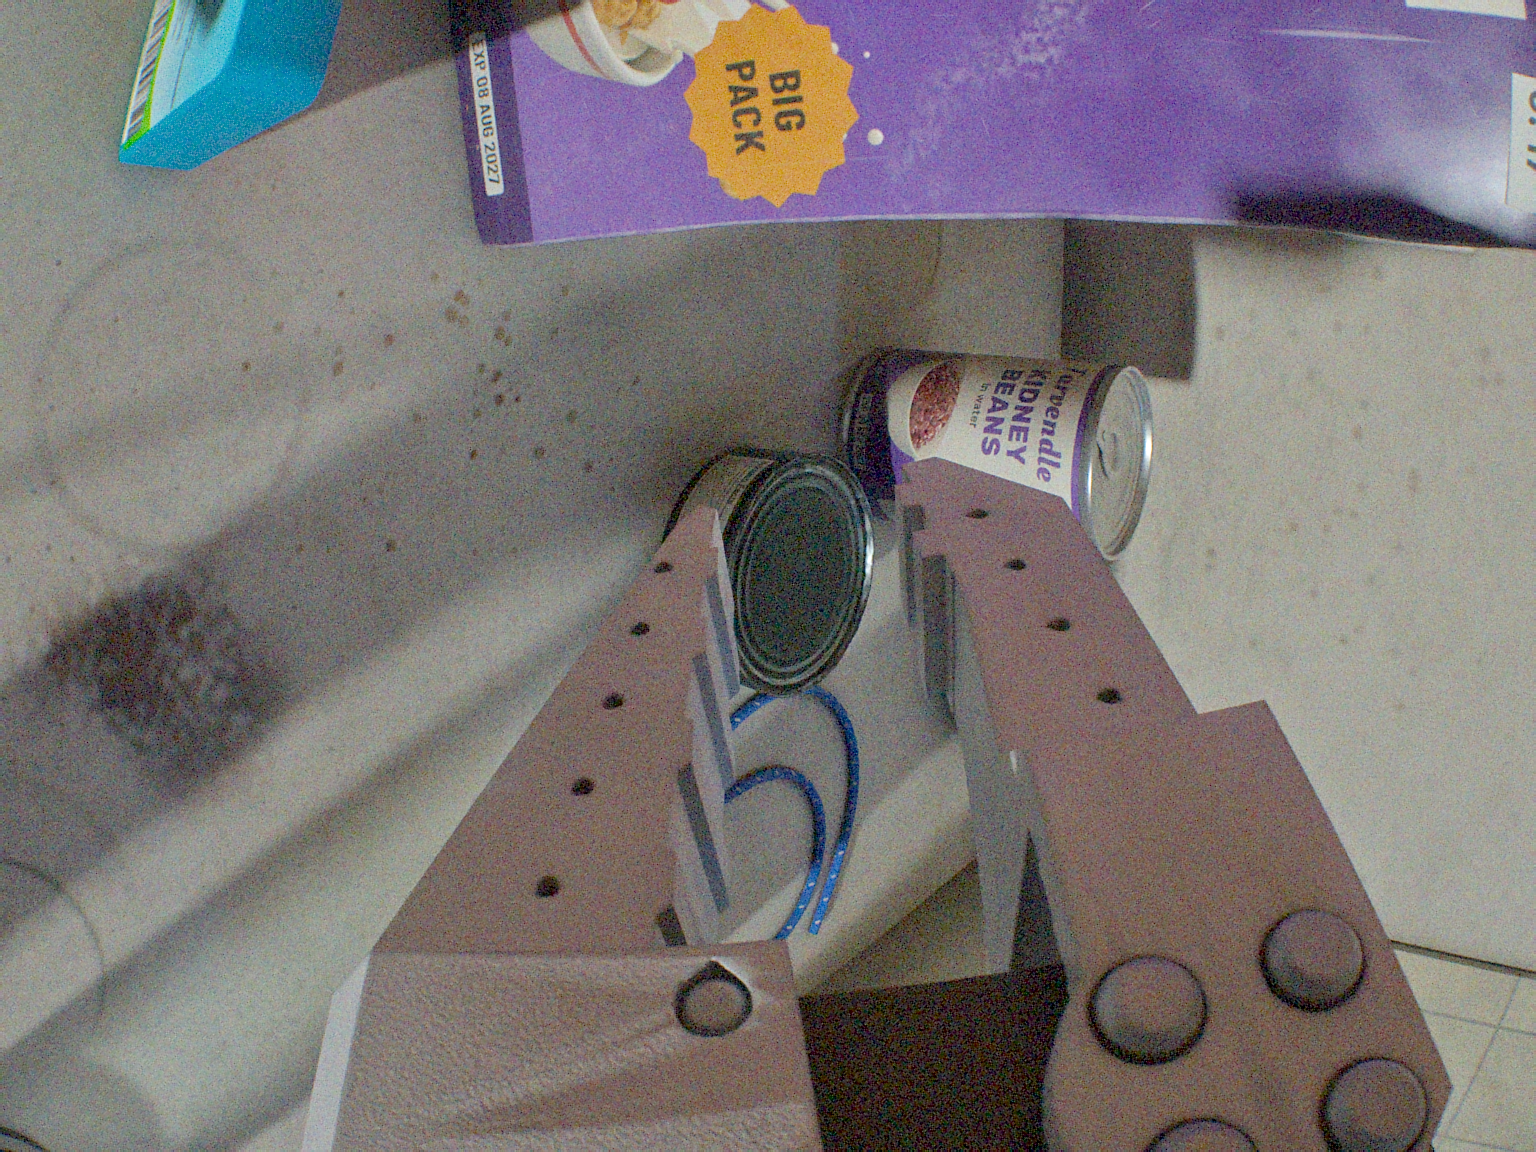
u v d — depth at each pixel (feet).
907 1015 0.178
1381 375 1.577
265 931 0.761
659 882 0.220
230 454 0.691
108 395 0.597
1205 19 0.423
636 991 0.175
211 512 0.685
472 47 0.752
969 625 0.284
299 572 0.759
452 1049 0.166
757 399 1.194
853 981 1.702
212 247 0.642
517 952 0.183
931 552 0.315
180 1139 0.681
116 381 0.600
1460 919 1.586
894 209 0.584
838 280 1.283
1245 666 1.841
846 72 0.564
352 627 0.808
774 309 1.190
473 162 0.805
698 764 0.266
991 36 0.499
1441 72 0.357
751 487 1.063
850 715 1.481
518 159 0.768
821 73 0.574
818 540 1.172
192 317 0.641
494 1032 0.169
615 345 1.000
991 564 0.305
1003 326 1.684
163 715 0.669
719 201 0.663
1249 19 0.408
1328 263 1.599
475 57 0.754
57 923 0.593
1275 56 0.409
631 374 1.025
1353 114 0.397
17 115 0.481
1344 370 1.621
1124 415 1.227
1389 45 0.368
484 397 0.883
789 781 1.382
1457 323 1.462
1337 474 1.665
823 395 1.298
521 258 0.885
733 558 1.048
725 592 0.346
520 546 0.947
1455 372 1.482
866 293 1.339
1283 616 1.776
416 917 0.216
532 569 0.964
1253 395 1.745
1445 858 1.603
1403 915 1.669
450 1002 0.174
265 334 0.696
